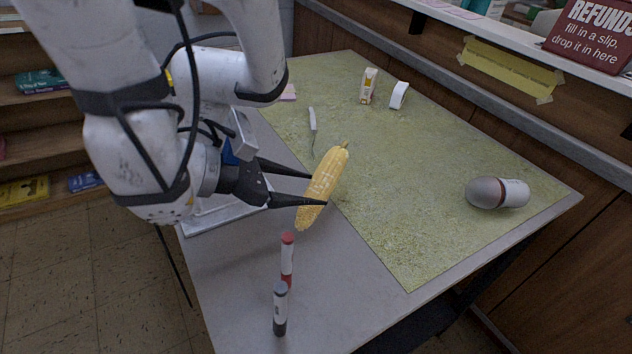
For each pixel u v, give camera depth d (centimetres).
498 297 117.0
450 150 81.4
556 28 73.5
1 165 135.7
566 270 92.5
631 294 80.1
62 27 22.4
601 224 81.3
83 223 157.7
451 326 134.2
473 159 79.3
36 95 127.2
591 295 88.5
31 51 136.5
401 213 63.5
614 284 82.8
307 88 100.6
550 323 101.9
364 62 120.4
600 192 79.4
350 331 45.7
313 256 54.6
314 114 86.1
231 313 46.2
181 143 40.4
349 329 45.9
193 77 30.7
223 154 44.0
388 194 67.3
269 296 48.6
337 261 54.2
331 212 62.5
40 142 147.3
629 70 69.4
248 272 51.3
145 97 28.7
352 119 88.8
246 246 54.9
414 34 110.3
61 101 154.1
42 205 156.0
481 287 100.7
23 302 127.1
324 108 92.1
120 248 148.9
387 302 49.4
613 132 73.7
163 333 122.8
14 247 144.8
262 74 38.3
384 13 124.5
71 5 21.5
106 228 156.6
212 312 46.1
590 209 82.5
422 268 54.3
